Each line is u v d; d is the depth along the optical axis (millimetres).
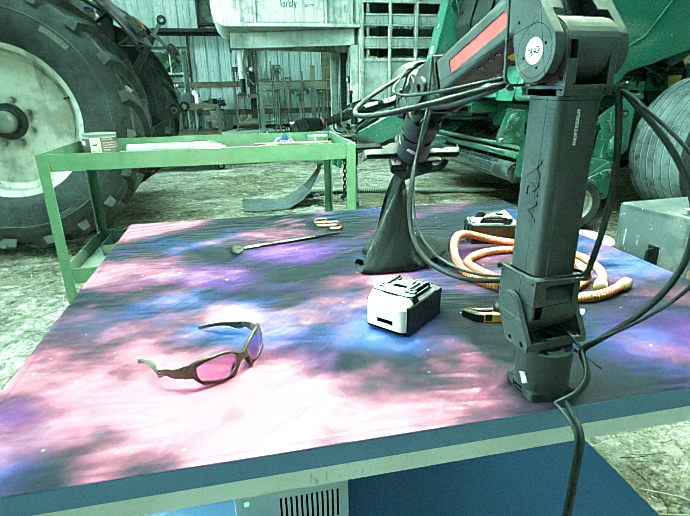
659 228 2171
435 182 5542
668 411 590
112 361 644
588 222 3648
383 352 655
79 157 1409
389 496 1031
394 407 542
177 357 651
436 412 533
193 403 555
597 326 715
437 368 616
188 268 973
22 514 441
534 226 509
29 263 3147
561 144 470
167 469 459
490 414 528
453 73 620
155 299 832
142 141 1844
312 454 487
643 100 4100
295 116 13549
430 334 700
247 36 7811
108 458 474
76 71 2877
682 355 636
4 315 2421
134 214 4340
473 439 525
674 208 2205
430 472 1093
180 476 463
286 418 527
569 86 443
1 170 3108
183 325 739
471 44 577
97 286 891
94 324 746
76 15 2940
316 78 13334
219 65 12743
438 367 618
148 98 4650
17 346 2124
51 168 1403
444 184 5423
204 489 486
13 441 499
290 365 628
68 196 3095
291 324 736
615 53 449
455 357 640
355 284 881
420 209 1404
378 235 935
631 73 3996
